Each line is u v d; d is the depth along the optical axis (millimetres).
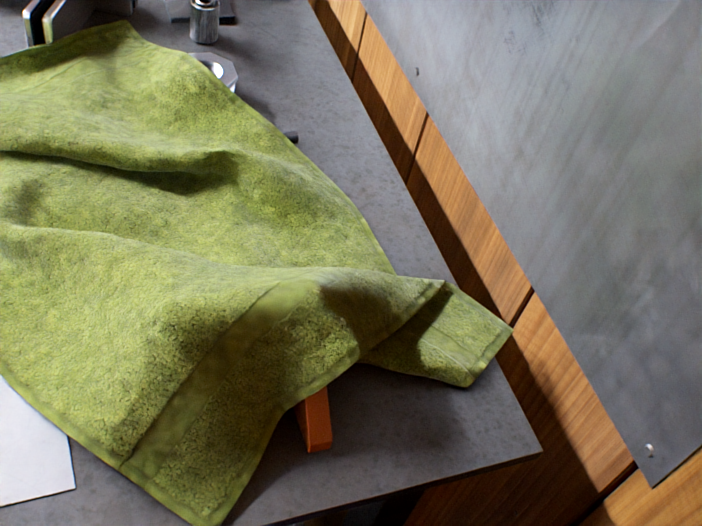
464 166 690
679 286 455
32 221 559
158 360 440
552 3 534
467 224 703
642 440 506
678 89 434
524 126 590
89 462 457
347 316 483
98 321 484
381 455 497
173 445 444
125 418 438
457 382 539
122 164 603
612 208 505
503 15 595
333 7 958
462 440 515
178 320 438
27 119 606
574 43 518
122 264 492
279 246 597
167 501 441
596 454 561
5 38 722
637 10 456
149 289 466
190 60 683
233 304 453
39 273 523
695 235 438
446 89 702
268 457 481
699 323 444
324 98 747
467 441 515
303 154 670
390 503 627
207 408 448
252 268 527
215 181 626
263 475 473
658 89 449
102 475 453
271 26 817
